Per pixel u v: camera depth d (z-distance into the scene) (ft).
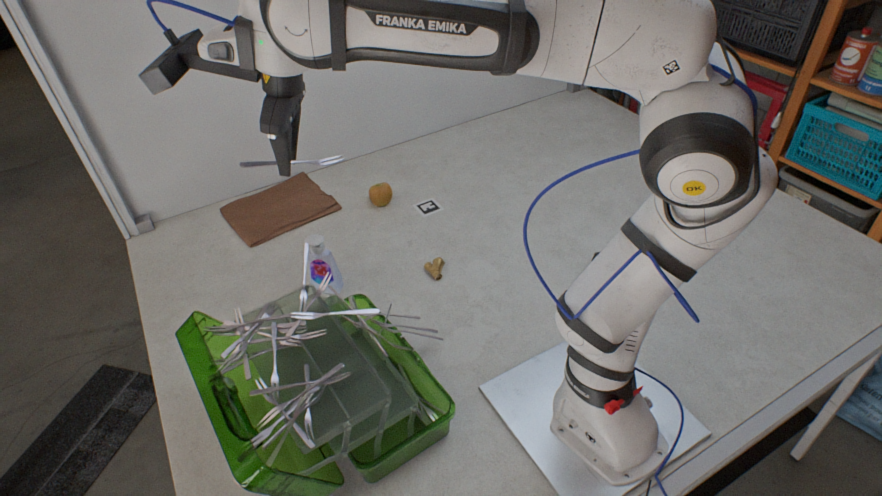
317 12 1.568
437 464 3.273
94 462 6.416
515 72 1.671
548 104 6.735
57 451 6.536
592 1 1.612
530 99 6.801
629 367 2.958
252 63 2.019
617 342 2.513
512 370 3.727
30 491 6.172
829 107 6.515
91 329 8.027
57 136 12.625
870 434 6.295
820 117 6.426
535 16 1.592
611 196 5.241
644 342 3.901
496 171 5.651
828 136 6.440
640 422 3.104
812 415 5.695
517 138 6.142
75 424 6.811
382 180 5.612
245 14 1.944
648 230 2.270
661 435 3.291
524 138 6.135
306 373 3.079
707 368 3.712
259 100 5.087
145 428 6.743
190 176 5.155
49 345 7.826
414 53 1.635
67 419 6.875
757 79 7.213
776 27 6.700
